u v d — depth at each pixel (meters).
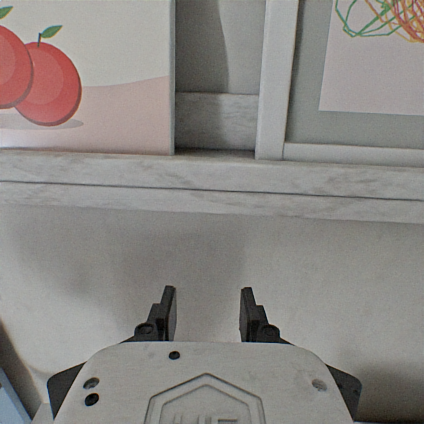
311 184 0.167
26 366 0.440
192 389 0.099
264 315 0.177
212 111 0.233
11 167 0.170
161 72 0.189
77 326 0.389
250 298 0.181
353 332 0.371
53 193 0.178
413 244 0.301
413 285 0.329
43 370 0.444
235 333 0.381
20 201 0.181
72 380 0.128
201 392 0.099
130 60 0.187
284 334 0.379
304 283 0.334
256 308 0.170
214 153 0.240
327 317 0.360
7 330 0.400
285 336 0.380
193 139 0.245
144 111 0.195
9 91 0.195
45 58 0.189
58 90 0.194
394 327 0.364
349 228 0.295
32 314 0.381
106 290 0.353
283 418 0.090
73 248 0.323
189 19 0.213
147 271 0.335
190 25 0.215
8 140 0.203
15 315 0.383
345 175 0.164
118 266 0.333
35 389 0.472
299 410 0.093
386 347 0.383
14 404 0.447
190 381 0.104
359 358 0.397
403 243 0.301
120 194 0.176
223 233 0.305
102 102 0.195
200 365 0.110
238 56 0.223
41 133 0.201
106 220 0.303
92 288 0.352
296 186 0.169
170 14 0.181
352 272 0.323
